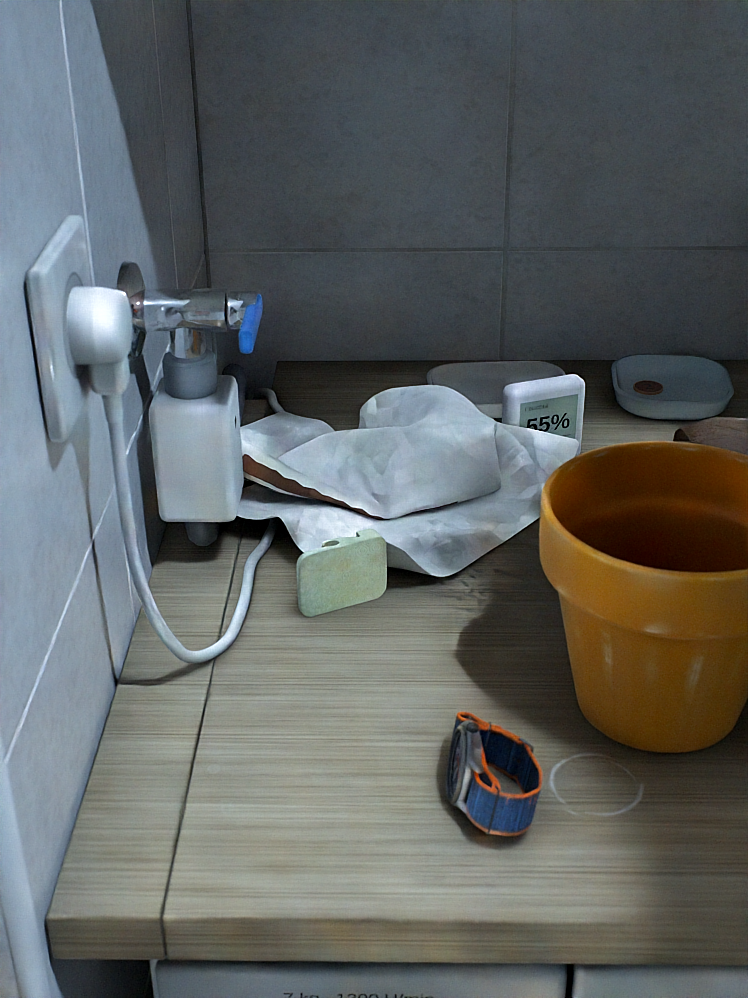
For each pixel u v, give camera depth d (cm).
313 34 104.3
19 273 58.5
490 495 95.6
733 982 68.0
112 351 63.0
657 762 70.7
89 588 71.6
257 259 113.4
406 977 68.5
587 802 68.1
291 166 109.5
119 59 79.1
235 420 84.0
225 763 71.1
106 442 75.6
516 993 68.8
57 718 65.0
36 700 61.2
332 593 82.7
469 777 65.8
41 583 62.1
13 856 58.2
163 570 87.8
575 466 72.8
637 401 105.2
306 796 68.8
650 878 63.5
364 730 73.3
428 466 90.9
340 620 82.6
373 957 62.6
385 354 117.4
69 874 64.2
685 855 64.8
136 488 84.1
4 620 56.3
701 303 114.4
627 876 63.6
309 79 106.0
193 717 74.5
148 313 79.4
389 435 92.3
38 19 61.6
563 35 103.9
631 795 68.5
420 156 108.8
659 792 68.7
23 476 59.2
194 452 82.4
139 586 71.1
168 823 67.2
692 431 97.8
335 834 66.3
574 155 108.5
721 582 62.6
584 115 106.9
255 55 105.2
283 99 106.8
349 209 111.1
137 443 84.4
